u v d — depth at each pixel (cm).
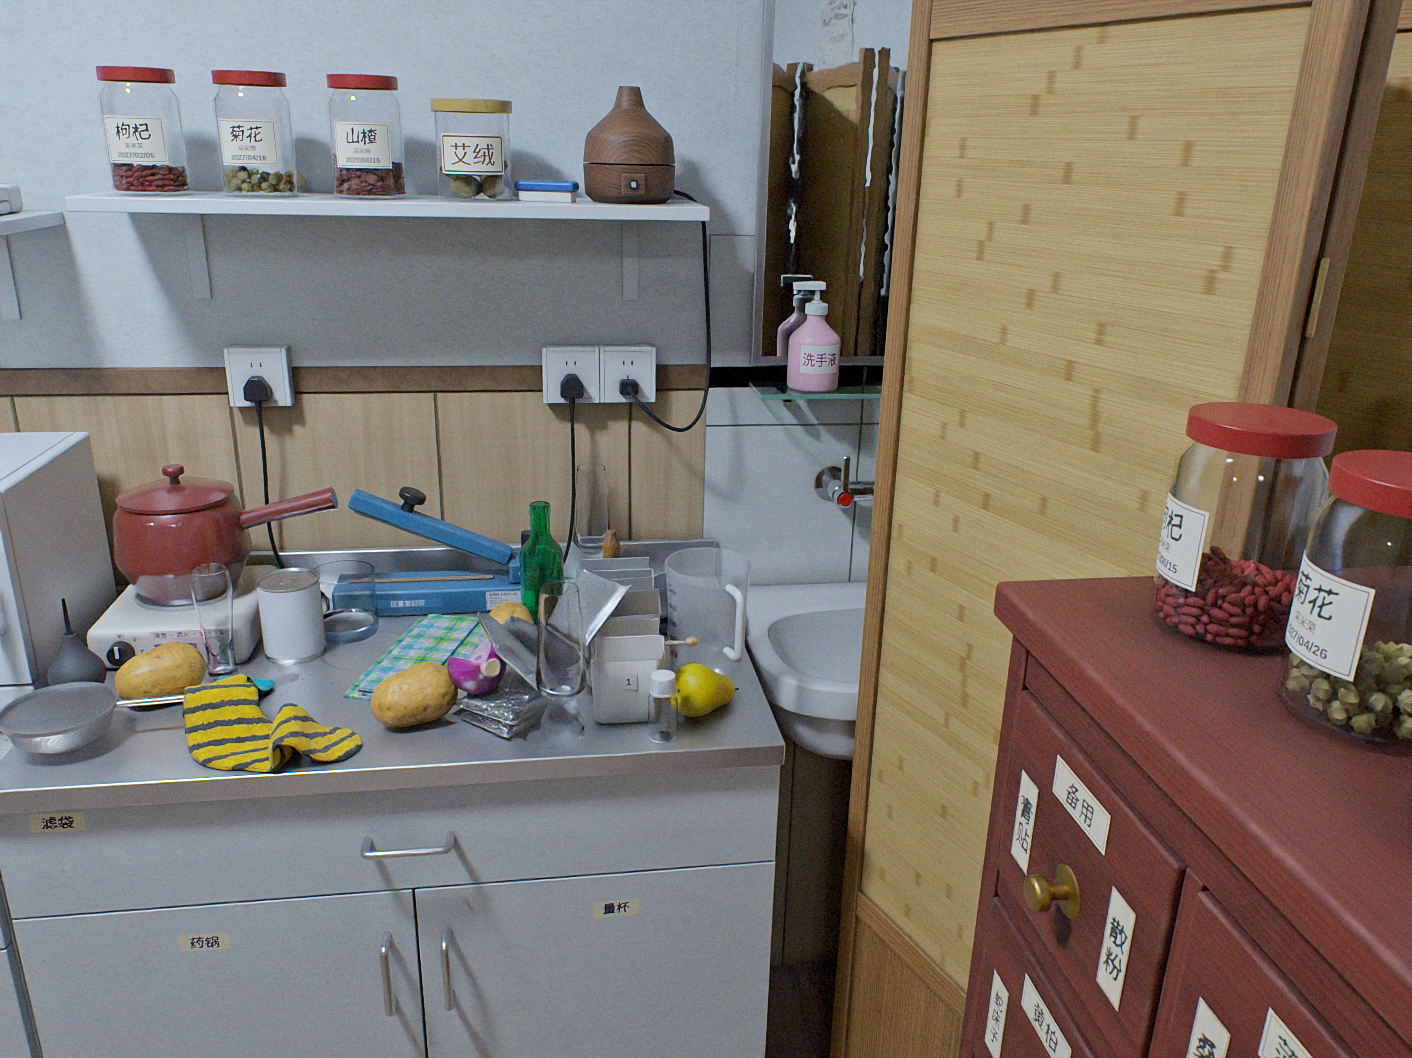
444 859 131.0
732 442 176.8
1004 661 118.7
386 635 156.8
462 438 170.0
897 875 142.5
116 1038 132.3
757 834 136.8
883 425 130.3
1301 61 80.2
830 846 206.9
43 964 127.4
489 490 173.5
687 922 139.6
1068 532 107.8
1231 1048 58.0
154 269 155.5
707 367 167.3
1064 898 75.5
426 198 148.7
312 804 125.9
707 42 156.7
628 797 132.1
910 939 141.6
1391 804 56.0
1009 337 111.2
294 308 160.2
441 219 159.2
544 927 136.5
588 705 138.9
